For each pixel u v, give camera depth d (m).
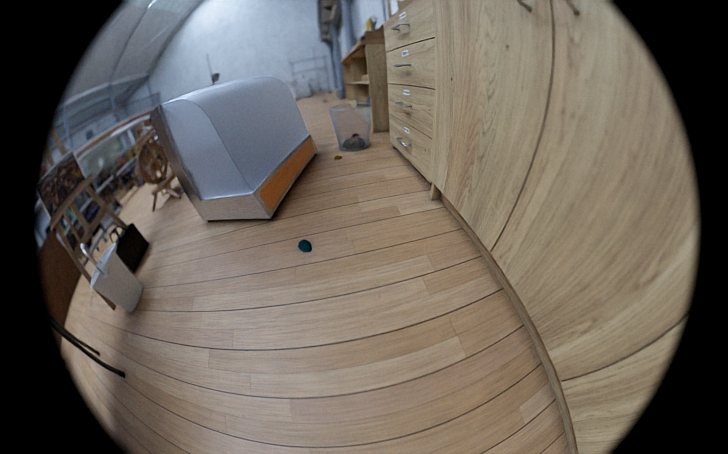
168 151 0.478
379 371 0.339
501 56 0.199
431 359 0.346
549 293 0.233
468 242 0.577
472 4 0.164
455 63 0.326
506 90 0.233
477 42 0.228
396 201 0.760
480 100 0.311
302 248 0.604
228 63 6.325
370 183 0.873
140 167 0.768
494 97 0.270
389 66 0.784
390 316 0.435
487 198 0.393
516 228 0.316
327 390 0.309
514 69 0.190
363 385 0.317
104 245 0.807
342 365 0.353
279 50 6.908
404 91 0.733
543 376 0.232
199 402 0.220
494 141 0.319
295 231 0.680
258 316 0.442
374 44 0.958
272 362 0.351
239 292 0.498
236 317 0.435
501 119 0.277
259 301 0.477
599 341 0.100
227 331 0.400
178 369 0.272
